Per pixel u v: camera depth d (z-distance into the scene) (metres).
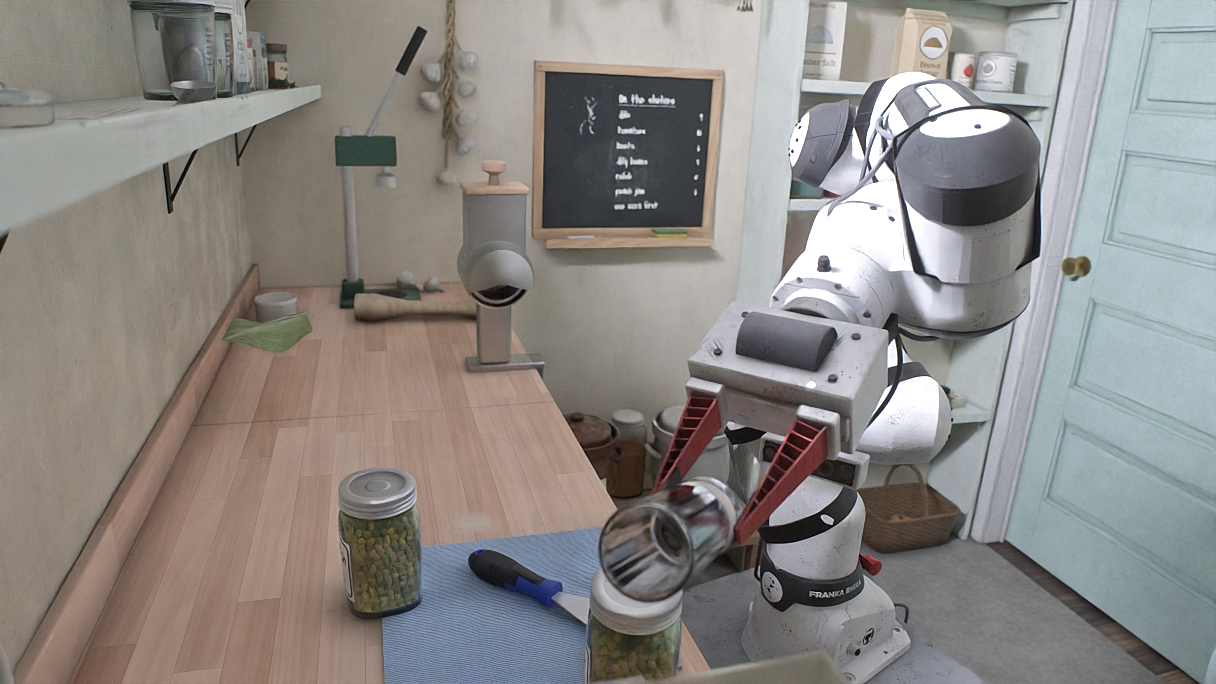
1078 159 2.215
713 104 2.115
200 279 1.358
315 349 1.528
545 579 0.807
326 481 1.033
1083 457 2.288
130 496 0.867
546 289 2.169
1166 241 2.002
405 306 1.718
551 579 0.845
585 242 2.070
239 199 1.794
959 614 2.223
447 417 1.248
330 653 0.722
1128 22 2.058
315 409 1.254
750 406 0.563
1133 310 2.101
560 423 1.244
